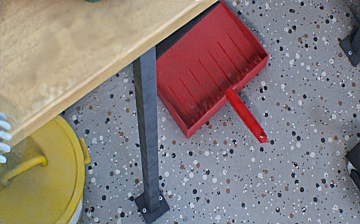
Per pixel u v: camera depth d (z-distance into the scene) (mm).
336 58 1666
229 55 1659
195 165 1585
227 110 1623
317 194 1571
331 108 1630
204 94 1630
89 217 1546
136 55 806
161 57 1653
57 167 1369
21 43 788
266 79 1647
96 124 1608
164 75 1641
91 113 1615
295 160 1592
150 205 1493
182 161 1587
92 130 1604
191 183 1573
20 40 789
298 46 1673
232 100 1574
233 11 1696
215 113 1621
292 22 1691
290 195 1569
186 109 1619
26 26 794
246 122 1558
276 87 1642
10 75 776
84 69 780
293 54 1667
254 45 1652
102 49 787
